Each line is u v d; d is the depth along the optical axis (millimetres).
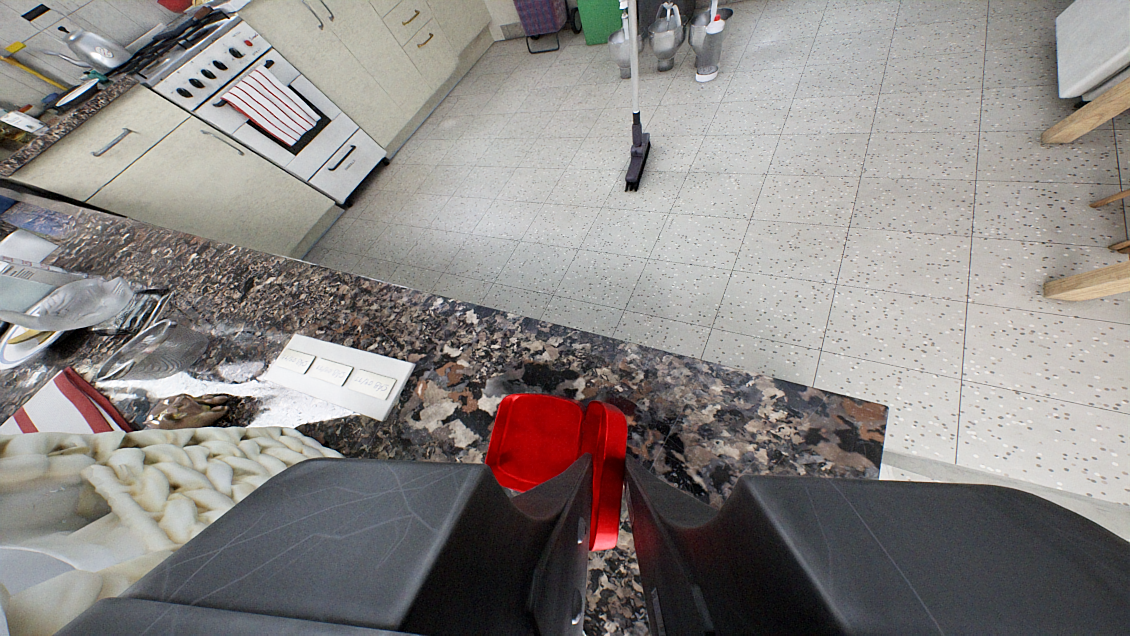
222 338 272
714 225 1148
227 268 324
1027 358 748
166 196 1233
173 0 1312
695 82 1546
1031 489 347
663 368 160
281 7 1326
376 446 184
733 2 1772
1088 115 865
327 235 1823
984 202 933
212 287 315
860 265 947
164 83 1125
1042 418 696
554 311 1168
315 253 1772
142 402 262
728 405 144
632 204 1300
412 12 1783
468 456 166
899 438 746
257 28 1287
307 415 208
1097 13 936
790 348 896
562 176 1498
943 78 1167
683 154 1350
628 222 1263
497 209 1518
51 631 66
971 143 1025
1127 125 922
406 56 1839
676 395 152
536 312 1187
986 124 1041
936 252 907
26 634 65
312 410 209
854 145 1141
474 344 198
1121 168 876
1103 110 845
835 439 128
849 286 929
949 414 741
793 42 1484
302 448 180
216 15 1189
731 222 1135
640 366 163
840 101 1249
